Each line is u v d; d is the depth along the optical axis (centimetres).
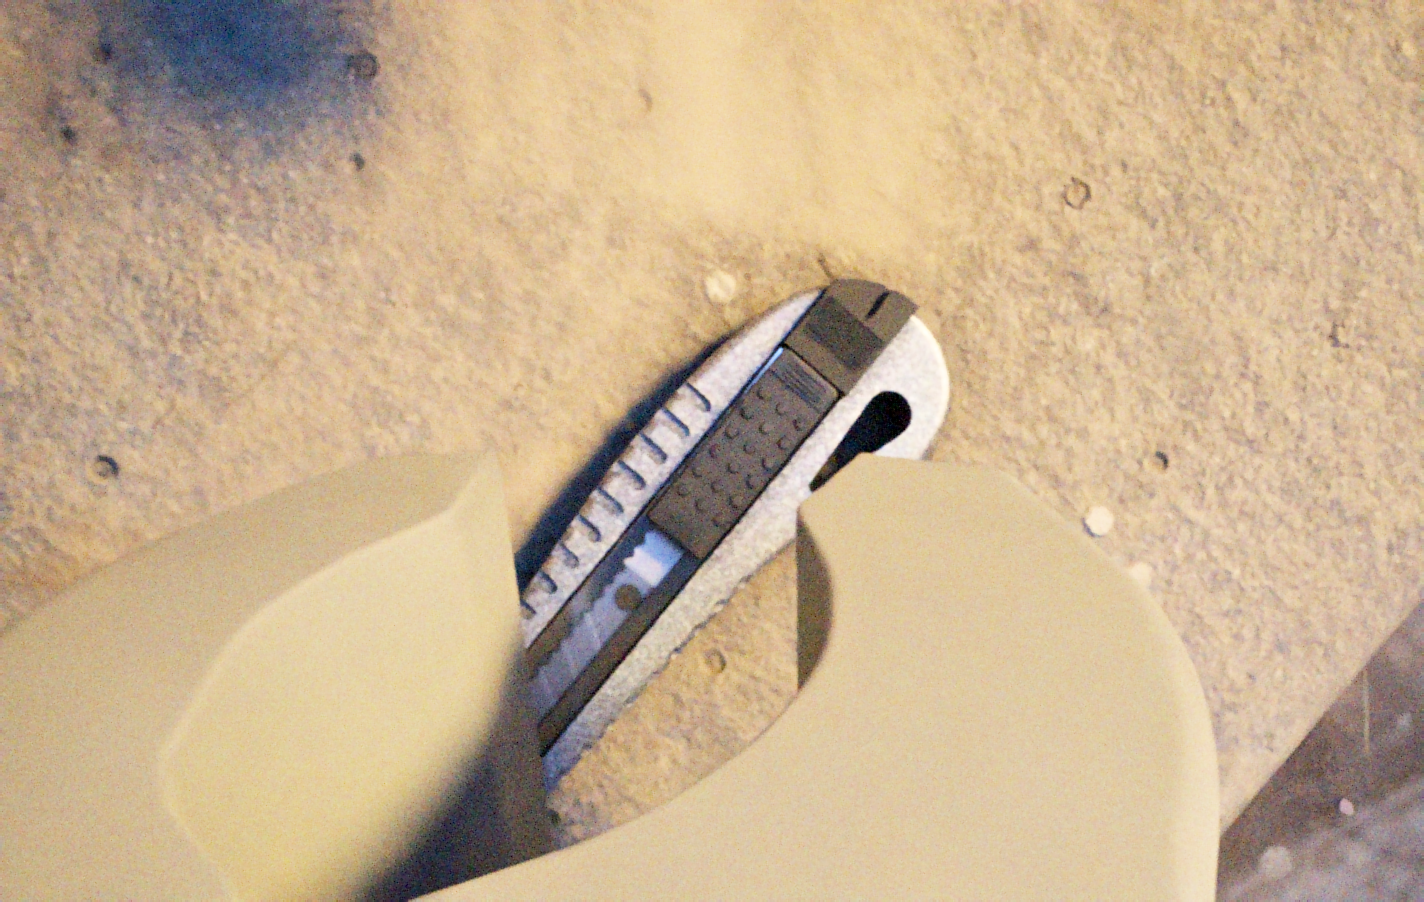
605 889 6.6
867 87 18.6
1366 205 19.5
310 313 18.2
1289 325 19.6
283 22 17.8
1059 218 19.1
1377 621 20.3
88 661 8.3
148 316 18.0
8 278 17.8
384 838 11.0
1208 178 19.2
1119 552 19.7
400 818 11.2
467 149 18.2
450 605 11.3
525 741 14.6
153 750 7.5
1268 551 19.9
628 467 17.9
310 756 9.7
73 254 17.8
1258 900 103.7
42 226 17.8
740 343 17.8
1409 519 20.1
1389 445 19.9
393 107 18.0
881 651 8.5
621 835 6.9
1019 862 6.8
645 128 18.4
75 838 6.9
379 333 18.3
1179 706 8.0
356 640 10.2
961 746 7.6
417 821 11.5
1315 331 19.6
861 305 17.8
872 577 9.6
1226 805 20.4
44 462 18.1
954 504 11.6
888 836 6.9
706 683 19.3
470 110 18.1
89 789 7.2
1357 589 20.1
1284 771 102.6
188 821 7.7
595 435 18.8
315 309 18.2
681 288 18.7
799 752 7.5
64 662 8.3
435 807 11.7
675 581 18.1
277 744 9.2
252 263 18.1
